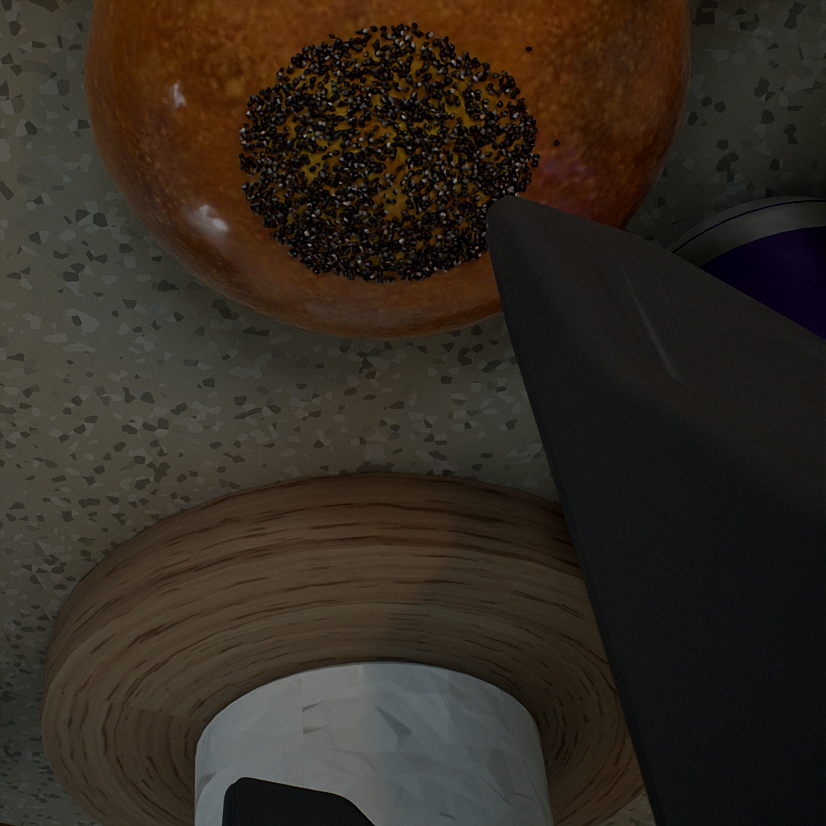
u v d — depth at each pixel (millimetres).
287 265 181
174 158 172
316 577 260
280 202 171
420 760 264
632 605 54
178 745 301
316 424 259
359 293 185
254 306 195
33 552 279
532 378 72
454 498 267
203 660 278
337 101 161
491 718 281
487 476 273
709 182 225
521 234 81
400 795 257
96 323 236
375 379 252
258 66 160
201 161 171
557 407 67
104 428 255
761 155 222
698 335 77
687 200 227
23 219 219
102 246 224
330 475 269
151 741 299
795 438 69
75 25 194
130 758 304
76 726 293
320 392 253
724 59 208
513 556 262
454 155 167
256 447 262
